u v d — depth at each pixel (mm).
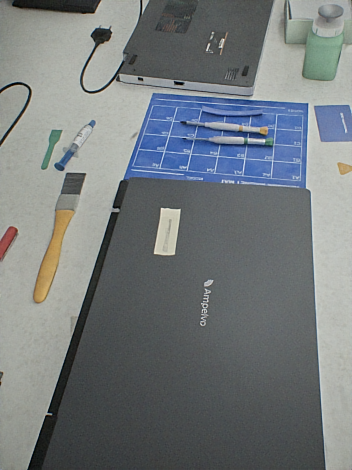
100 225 678
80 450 475
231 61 878
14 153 774
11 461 497
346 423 508
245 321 551
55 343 570
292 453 468
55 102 854
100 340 542
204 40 923
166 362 524
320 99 840
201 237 627
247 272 592
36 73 908
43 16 1032
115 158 762
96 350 535
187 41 923
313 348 530
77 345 547
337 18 830
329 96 844
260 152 759
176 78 851
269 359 523
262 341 536
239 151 762
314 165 741
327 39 823
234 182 720
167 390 506
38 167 753
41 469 467
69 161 760
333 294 600
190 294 575
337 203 692
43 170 749
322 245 646
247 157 753
